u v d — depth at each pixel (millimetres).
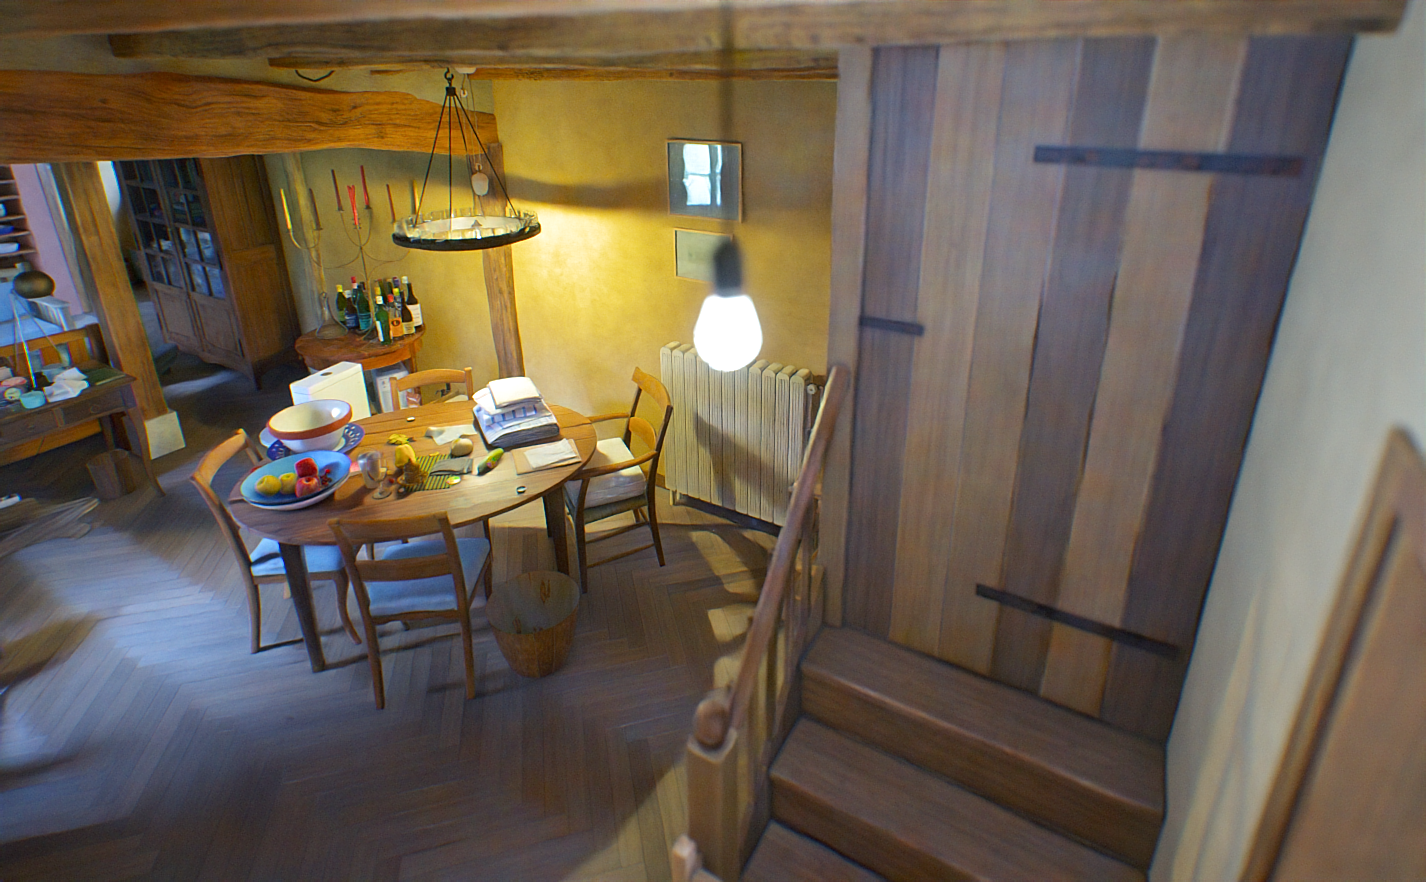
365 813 2509
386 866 2341
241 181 5483
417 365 5389
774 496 3871
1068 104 1489
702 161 3634
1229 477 1544
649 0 1000
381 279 5028
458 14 1240
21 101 2617
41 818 2494
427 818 2491
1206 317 1478
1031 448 1742
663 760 2700
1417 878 788
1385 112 1010
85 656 3185
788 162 3414
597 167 3992
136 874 2319
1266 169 1354
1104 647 1798
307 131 3405
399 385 3804
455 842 2414
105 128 2814
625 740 2781
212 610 3455
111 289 4488
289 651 3211
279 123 3307
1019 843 1780
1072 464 1704
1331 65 1270
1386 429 796
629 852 2382
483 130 4210
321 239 5532
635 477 3550
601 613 3432
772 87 3343
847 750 2025
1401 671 738
